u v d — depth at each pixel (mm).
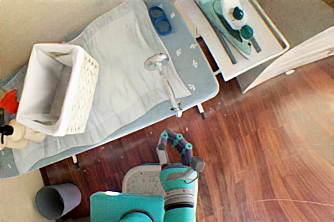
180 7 881
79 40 721
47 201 1642
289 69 818
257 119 1051
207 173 1228
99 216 839
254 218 1000
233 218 1084
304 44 463
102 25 683
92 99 678
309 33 420
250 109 1083
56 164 1796
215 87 510
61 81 729
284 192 929
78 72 573
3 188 1425
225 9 403
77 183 1693
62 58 642
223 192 1154
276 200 945
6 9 666
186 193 351
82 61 581
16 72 862
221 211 1143
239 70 482
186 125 1319
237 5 387
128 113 632
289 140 931
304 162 896
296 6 421
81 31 724
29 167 804
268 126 1003
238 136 1128
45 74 669
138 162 1469
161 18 573
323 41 497
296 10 423
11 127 657
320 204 872
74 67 559
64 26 852
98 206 843
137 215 722
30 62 637
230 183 1134
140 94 615
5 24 736
